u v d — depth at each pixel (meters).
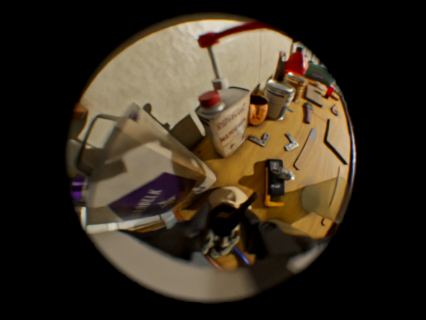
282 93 0.148
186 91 0.158
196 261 0.684
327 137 0.133
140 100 0.107
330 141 0.123
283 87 0.152
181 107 0.181
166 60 0.082
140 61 0.057
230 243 0.134
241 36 0.085
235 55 0.136
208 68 0.140
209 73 0.152
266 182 0.182
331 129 0.127
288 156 0.188
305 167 0.156
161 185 0.073
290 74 0.176
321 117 0.168
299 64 0.156
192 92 0.169
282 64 0.262
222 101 0.122
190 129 0.252
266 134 0.234
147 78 0.088
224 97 0.126
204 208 0.062
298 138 0.192
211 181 0.206
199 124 0.262
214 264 0.118
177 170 0.082
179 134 0.235
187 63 0.108
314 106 0.197
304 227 0.096
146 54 0.054
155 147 0.053
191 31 0.052
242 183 0.209
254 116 0.215
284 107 0.185
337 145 0.104
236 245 0.142
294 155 0.182
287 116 0.234
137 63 0.057
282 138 0.214
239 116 0.142
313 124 0.180
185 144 0.280
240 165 0.230
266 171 0.191
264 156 0.216
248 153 0.236
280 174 0.148
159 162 0.059
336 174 0.093
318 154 0.146
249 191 0.194
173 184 0.088
